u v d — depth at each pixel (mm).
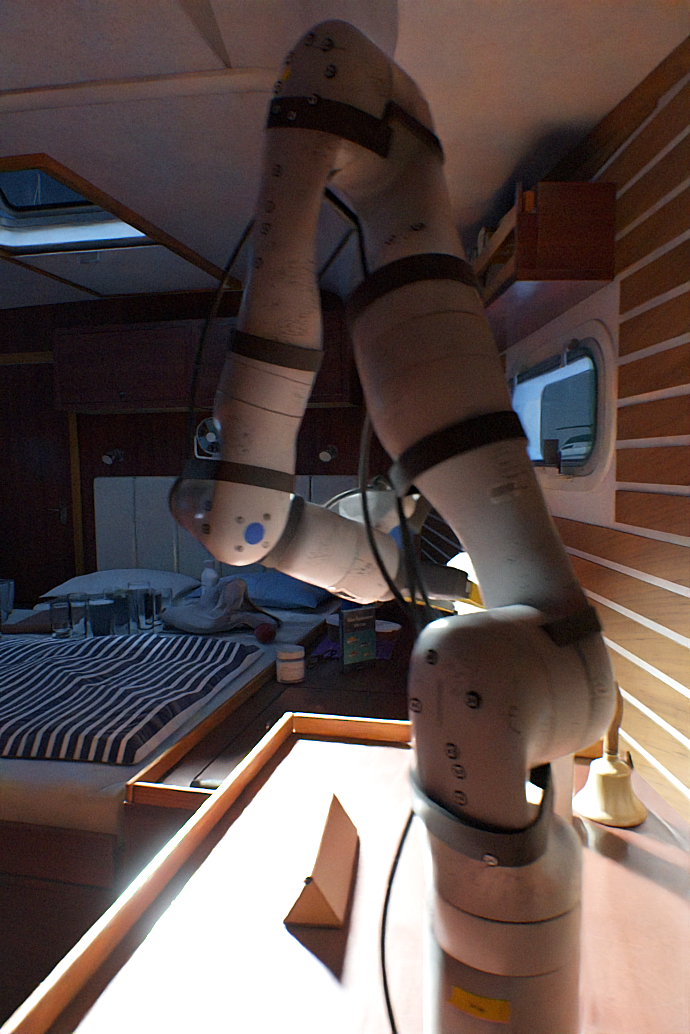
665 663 839
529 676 354
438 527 2560
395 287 434
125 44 1268
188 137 1638
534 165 1187
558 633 376
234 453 520
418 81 844
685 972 560
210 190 1968
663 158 827
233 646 1950
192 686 1700
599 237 966
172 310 3254
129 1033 506
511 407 428
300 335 512
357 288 453
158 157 1757
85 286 3002
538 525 414
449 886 382
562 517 1213
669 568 826
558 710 360
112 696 1535
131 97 1419
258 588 2783
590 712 376
